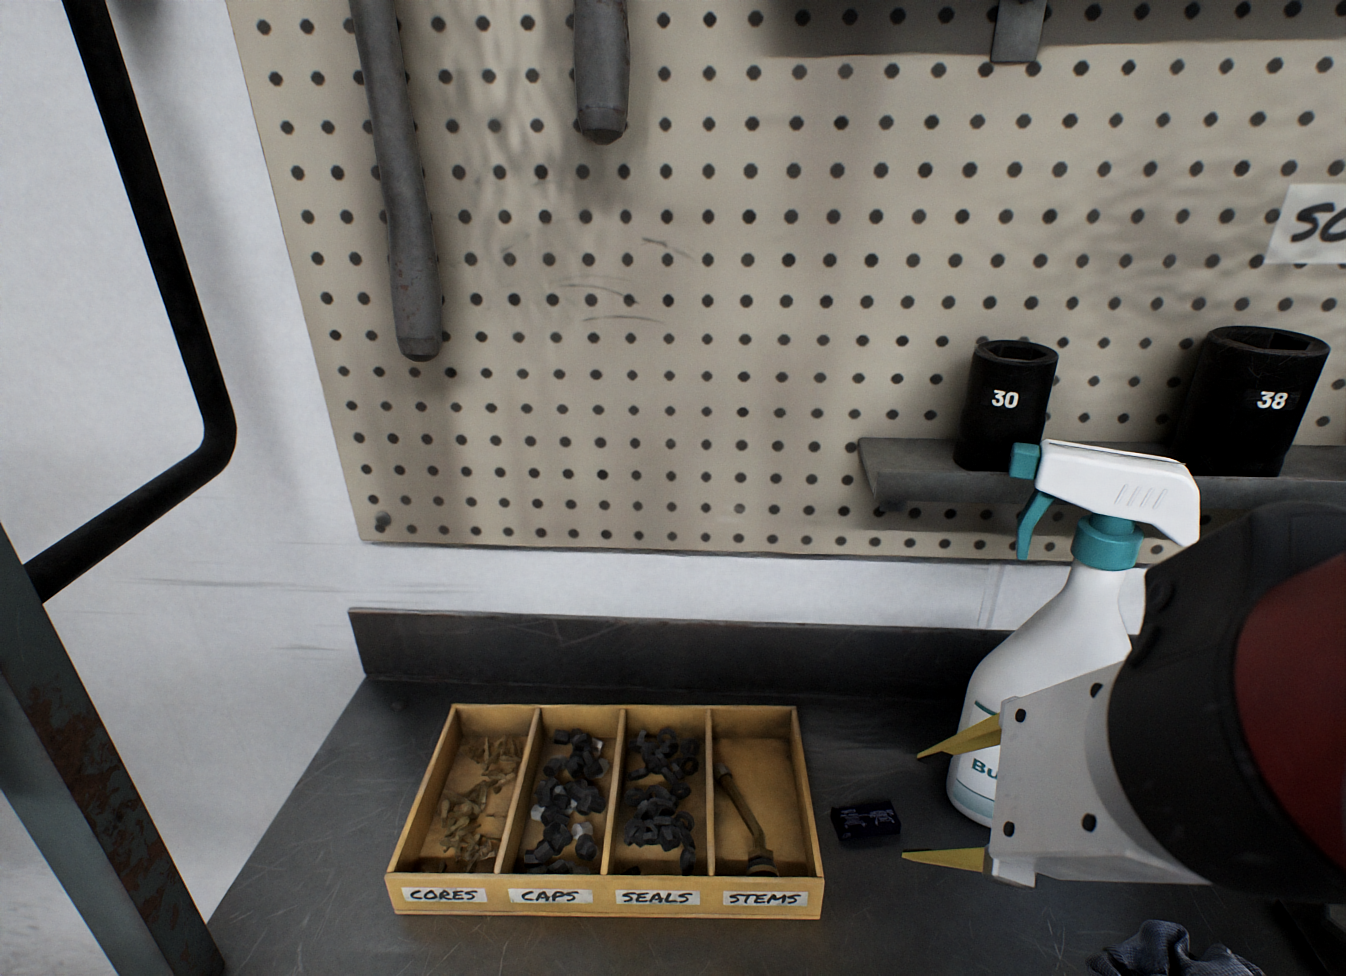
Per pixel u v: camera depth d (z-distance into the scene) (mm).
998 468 472
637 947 454
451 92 451
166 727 771
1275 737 177
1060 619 448
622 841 514
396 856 470
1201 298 476
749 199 467
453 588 660
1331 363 489
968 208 461
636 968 443
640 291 499
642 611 658
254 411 591
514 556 639
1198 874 222
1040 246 468
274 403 587
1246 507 454
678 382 527
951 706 628
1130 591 613
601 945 456
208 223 524
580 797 524
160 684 743
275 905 480
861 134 446
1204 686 201
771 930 462
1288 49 411
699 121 448
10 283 555
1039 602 624
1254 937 455
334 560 655
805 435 539
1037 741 315
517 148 463
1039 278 477
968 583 620
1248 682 186
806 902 460
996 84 429
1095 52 418
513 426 553
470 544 637
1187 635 220
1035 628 461
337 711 743
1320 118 425
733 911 466
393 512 596
